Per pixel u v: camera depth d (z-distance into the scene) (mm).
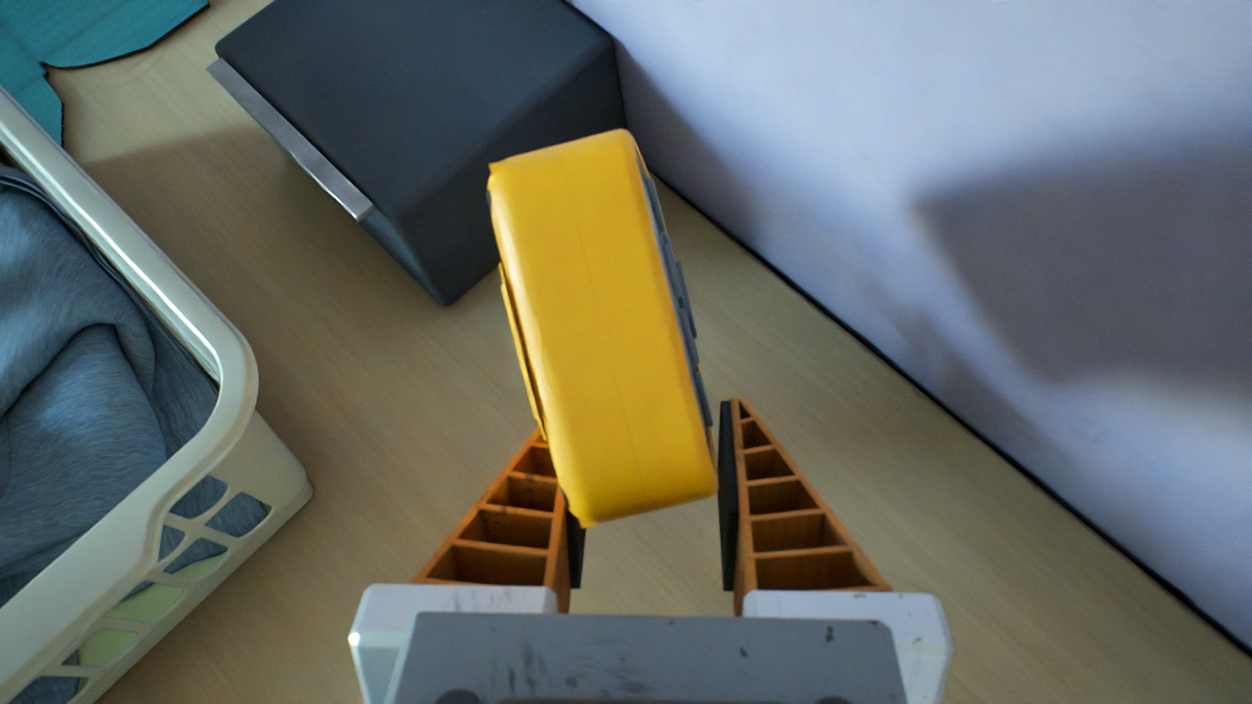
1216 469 277
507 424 392
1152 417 282
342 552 376
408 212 352
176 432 397
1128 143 217
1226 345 238
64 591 266
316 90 376
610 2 357
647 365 157
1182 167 210
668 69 360
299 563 376
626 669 124
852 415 379
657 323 156
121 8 504
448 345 409
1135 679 331
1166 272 236
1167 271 236
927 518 360
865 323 384
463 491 382
